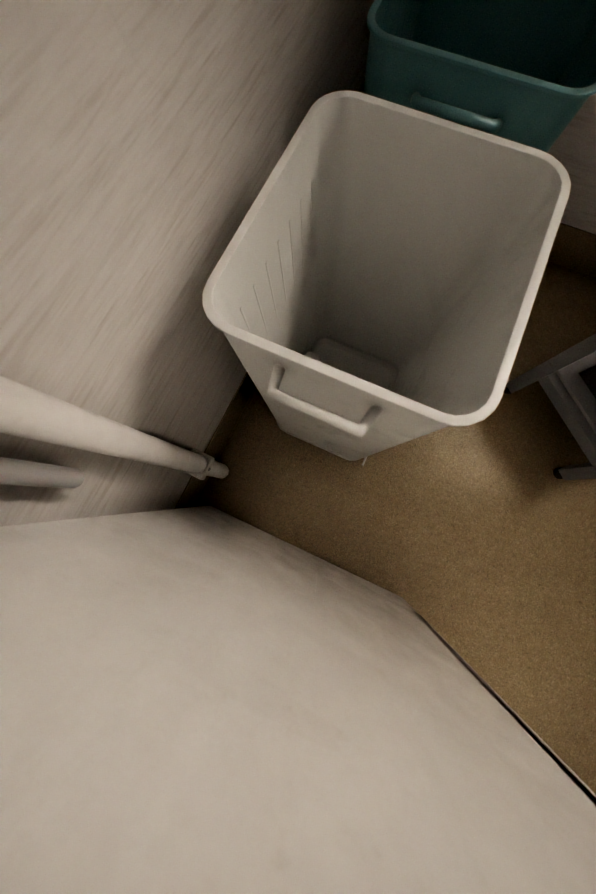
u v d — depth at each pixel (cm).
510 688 63.8
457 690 29.9
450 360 39.5
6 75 16.0
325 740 15.8
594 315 82.1
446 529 70.6
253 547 49.5
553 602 67.2
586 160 64.4
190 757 11.8
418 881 11.1
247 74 31.7
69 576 19.6
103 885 7.7
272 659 20.8
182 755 11.7
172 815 9.7
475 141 31.1
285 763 13.4
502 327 28.5
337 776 14.0
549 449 74.5
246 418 76.5
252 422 76.3
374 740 17.5
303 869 9.9
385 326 63.3
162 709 13.3
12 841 7.7
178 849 9.0
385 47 34.8
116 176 23.5
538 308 82.6
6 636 13.3
